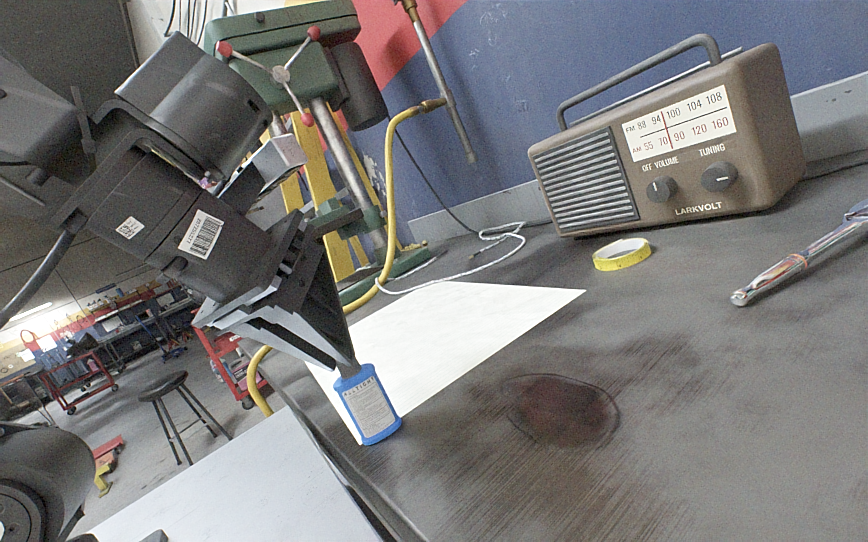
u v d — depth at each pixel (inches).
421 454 12.40
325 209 42.30
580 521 8.14
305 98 40.57
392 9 43.33
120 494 115.60
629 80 28.33
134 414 204.07
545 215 37.90
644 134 19.93
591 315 16.09
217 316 11.58
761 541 6.50
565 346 14.72
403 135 52.31
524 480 9.73
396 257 44.74
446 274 33.57
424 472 11.56
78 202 9.21
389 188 36.89
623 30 27.19
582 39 29.52
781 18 21.23
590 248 23.93
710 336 11.78
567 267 22.54
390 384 18.06
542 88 33.83
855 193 16.20
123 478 126.50
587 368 12.89
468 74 39.31
